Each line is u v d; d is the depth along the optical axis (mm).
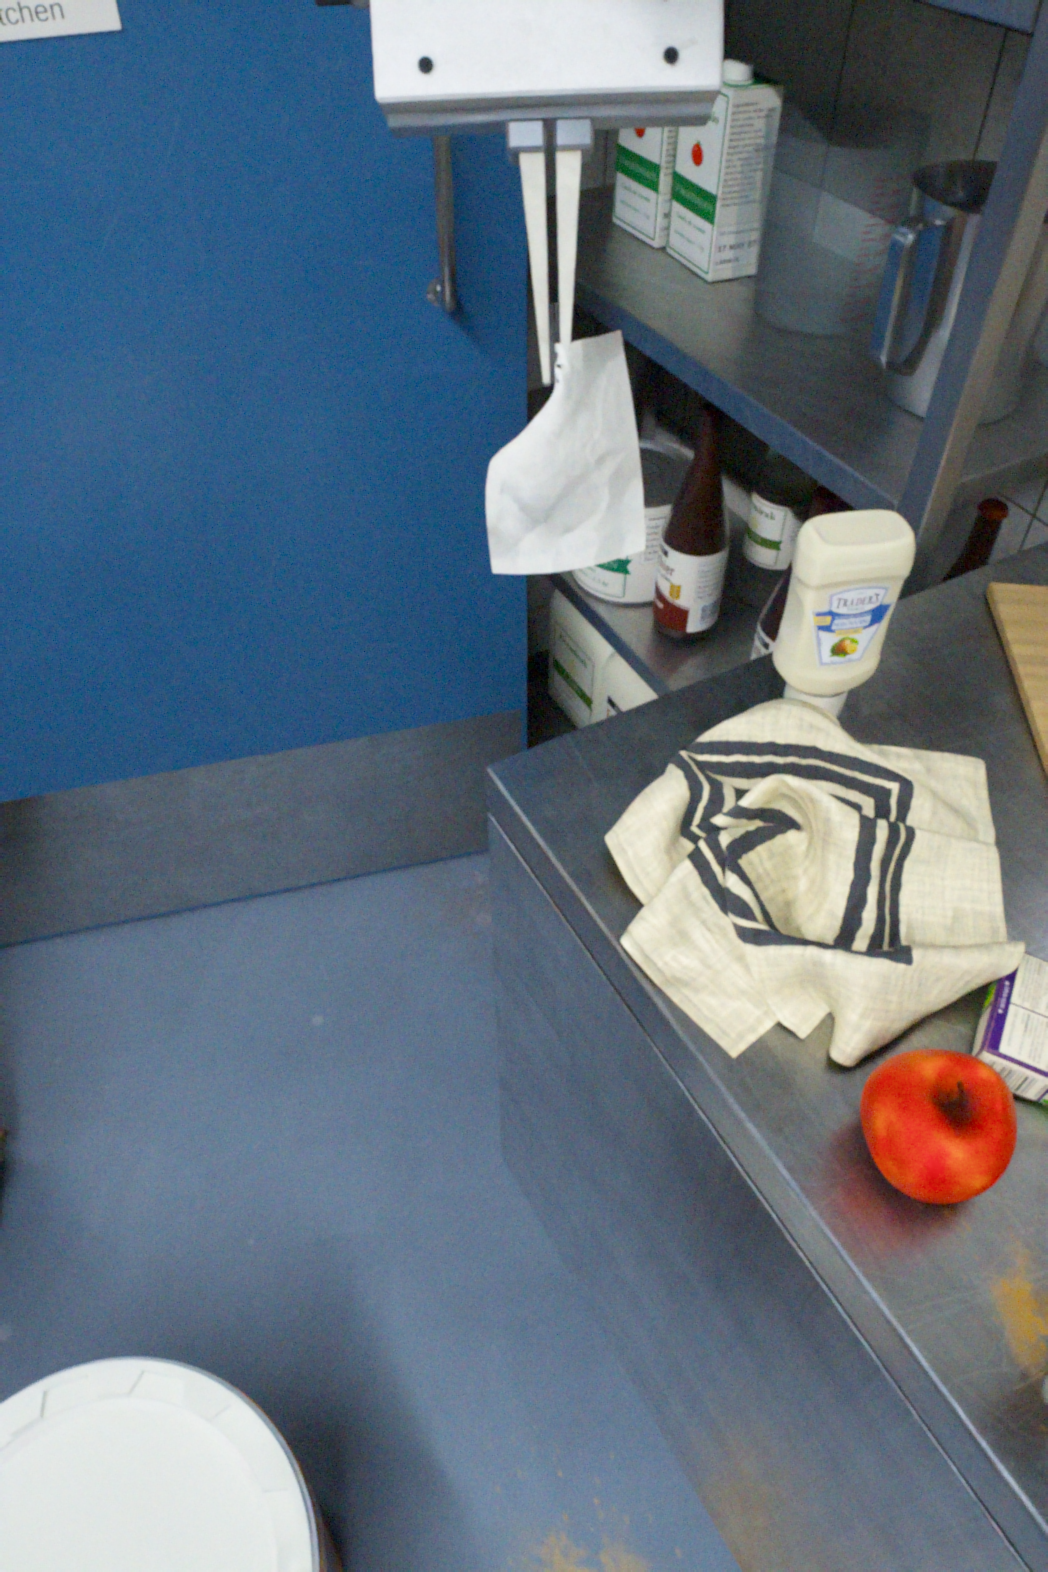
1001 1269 480
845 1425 558
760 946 556
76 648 1276
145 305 1007
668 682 1265
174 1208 1382
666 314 1039
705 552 1208
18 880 1541
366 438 1173
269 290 1028
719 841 606
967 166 860
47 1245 1346
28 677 1288
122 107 880
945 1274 479
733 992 579
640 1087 653
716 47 389
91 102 871
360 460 1191
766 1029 564
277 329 1058
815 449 876
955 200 879
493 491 480
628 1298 891
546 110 411
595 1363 1260
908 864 607
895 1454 513
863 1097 505
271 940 1668
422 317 1088
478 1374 1251
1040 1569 422
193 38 857
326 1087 1502
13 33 818
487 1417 1219
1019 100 599
